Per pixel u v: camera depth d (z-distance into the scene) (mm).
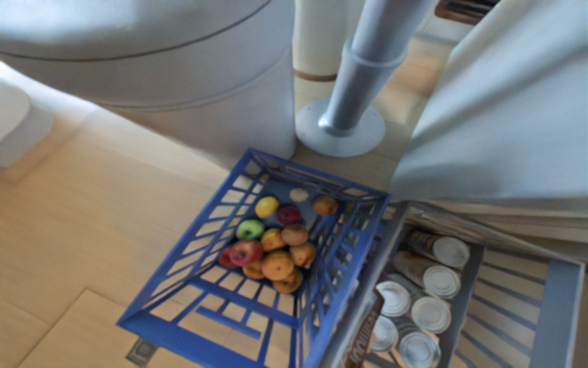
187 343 195
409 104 573
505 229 287
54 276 412
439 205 296
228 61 130
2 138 444
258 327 383
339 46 472
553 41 240
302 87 593
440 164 316
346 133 500
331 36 441
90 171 495
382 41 236
